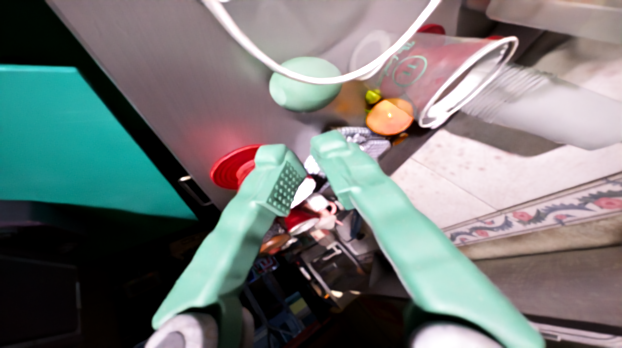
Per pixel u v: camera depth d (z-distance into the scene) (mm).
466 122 417
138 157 272
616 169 296
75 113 195
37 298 223
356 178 71
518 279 395
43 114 183
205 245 68
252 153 255
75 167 239
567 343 488
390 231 52
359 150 82
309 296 4303
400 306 1147
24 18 491
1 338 176
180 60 134
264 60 56
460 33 277
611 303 254
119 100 738
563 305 289
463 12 242
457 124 432
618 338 261
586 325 252
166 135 175
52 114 186
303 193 290
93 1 96
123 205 334
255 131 230
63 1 91
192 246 1972
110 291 1611
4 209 221
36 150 204
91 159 241
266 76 177
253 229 74
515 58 310
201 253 66
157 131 168
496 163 412
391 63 170
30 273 230
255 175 89
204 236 2071
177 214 444
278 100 167
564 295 303
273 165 86
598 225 341
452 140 457
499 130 381
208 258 64
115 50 114
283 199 86
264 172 88
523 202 412
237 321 57
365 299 1572
